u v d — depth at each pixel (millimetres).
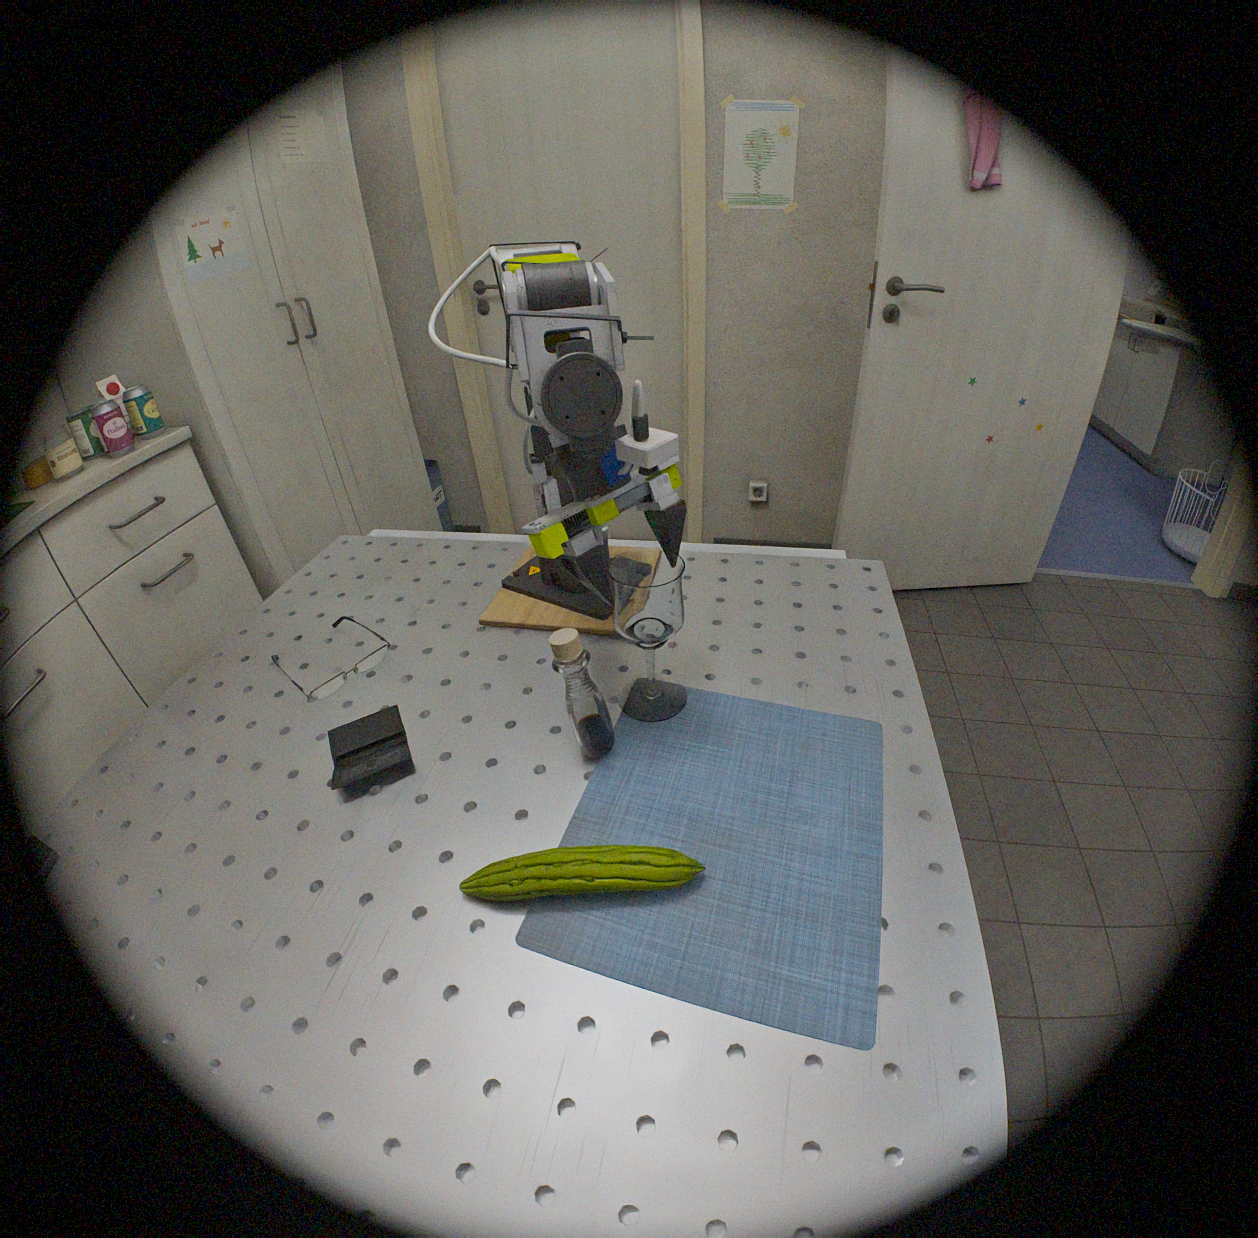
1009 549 1915
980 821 1263
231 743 585
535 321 395
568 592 753
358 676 666
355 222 1506
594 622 710
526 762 548
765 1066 333
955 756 1422
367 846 479
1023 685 1607
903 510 1814
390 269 1871
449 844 479
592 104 1518
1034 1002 932
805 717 572
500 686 638
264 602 817
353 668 649
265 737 591
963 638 1799
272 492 1369
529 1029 359
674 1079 331
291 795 526
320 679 665
